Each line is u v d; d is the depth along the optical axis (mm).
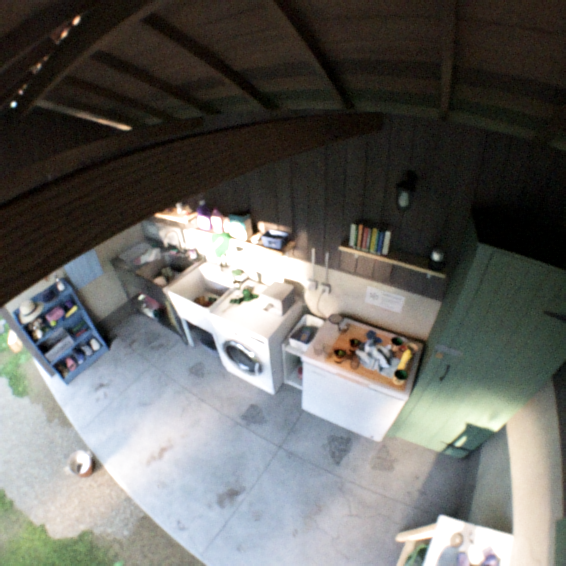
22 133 1732
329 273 2178
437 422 1690
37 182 2047
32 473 1681
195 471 1944
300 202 1965
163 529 1519
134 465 1938
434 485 1681
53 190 235
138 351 3060
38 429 2083
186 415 2393
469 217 1366
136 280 2870
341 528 1528
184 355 3013
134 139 1568
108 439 2117
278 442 2168
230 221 2229
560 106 720
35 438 1991
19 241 216
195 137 389
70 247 274
